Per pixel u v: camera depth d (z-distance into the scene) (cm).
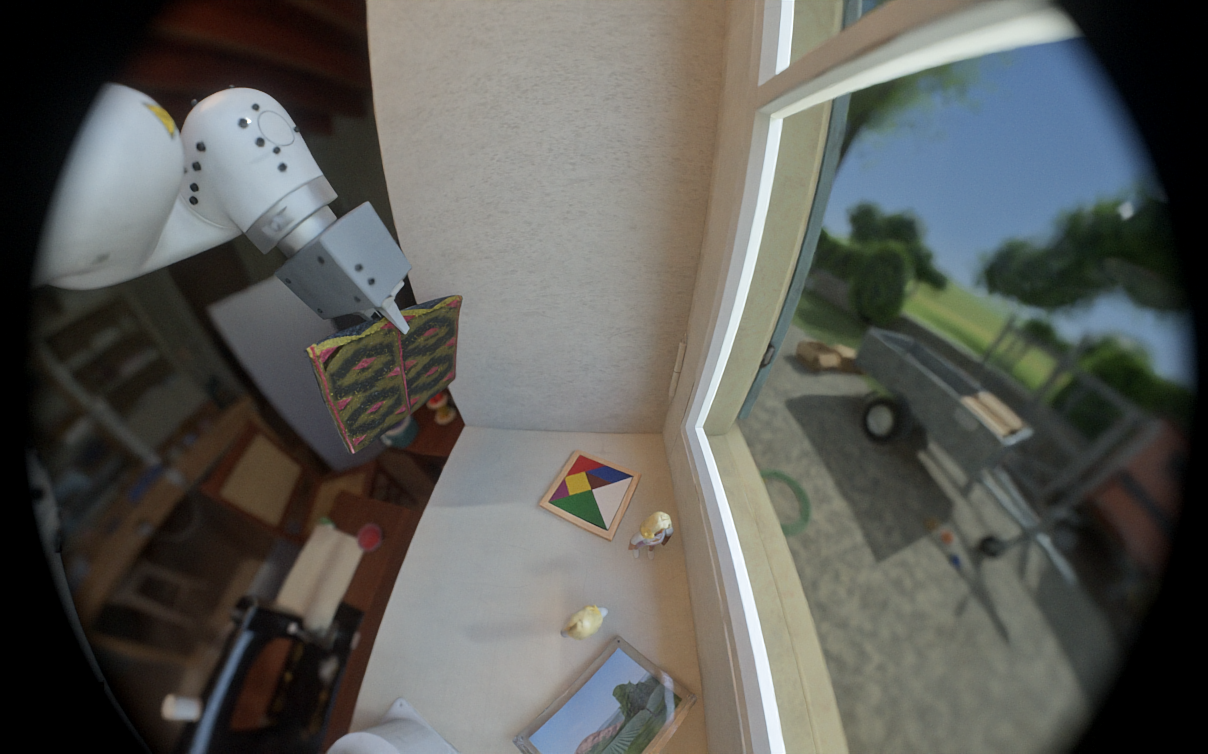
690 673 18.7
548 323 35.8
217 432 51.1
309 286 12.6
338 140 94.2
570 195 24.9
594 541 33.2
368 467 86.9
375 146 106.9
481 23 10.7
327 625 23.0
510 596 25.8
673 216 26.4
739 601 16.1
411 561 26.8
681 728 13.7
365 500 48.4
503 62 14.2
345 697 14.9
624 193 24.8
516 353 39.0
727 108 14.1
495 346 38.0
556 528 34.5
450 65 13.3
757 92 10.5
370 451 130.3
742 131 13.1
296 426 83.9
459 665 17.7
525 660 19.6
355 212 11.0
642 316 35.2
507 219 26.3
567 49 13.9
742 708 9.4
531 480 41.0
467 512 34.8
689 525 27.1
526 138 20.3
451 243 27.4
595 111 18.7
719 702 11.7
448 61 13.0
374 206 137.1
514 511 36.1
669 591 27.3
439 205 24.0
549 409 46.8
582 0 10.2
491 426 50.2
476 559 29.1
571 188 24.4
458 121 17.9
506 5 9.8
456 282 31.0
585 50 14.1
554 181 23.7
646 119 19.2
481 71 14.5
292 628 15.3
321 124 75.7
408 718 10.9
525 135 20.0
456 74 14.2
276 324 64.7
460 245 27.8
